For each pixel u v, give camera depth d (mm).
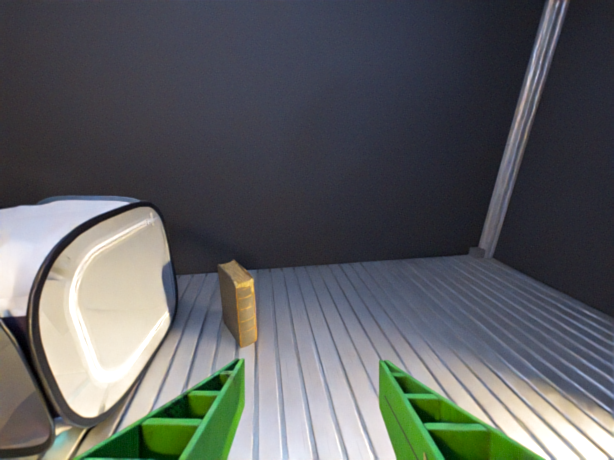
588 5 659
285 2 611
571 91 701
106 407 367
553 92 744
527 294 728
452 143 817
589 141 668
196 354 516
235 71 640
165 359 489
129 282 418
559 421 392
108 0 552
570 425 386
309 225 820
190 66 619
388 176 814
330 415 394
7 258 270
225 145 693
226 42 616
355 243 875
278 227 803
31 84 575
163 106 636
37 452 326
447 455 65
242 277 488
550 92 752
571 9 694
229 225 771
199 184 715
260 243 809
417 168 824
